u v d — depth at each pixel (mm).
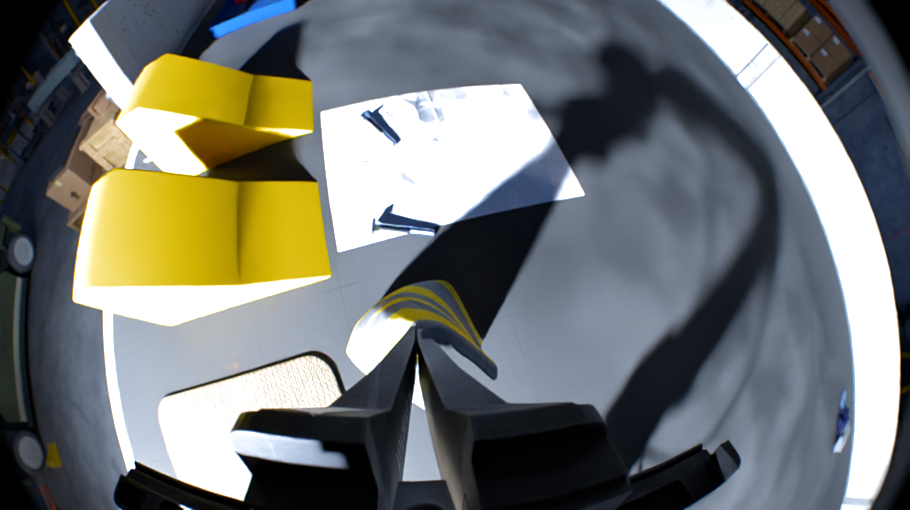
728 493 250
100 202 114
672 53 584
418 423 244
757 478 260
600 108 403
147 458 167
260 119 271
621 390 278
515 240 308
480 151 335
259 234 236
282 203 261
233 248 215
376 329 175
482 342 273
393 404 69
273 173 291
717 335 318
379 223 278
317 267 264
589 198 341
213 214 206
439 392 75
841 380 375
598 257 318
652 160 388
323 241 277
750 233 398
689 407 282
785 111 572
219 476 186
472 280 289
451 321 163
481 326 277
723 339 318
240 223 227
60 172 593
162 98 168
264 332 244
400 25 406
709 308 328
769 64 536
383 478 55
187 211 185
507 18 460
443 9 442
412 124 334
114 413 167
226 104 239
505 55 409
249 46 357
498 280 293
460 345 112
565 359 279
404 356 94
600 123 390
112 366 185
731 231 384
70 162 633
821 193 532
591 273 311
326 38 376
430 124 338
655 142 405
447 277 286
